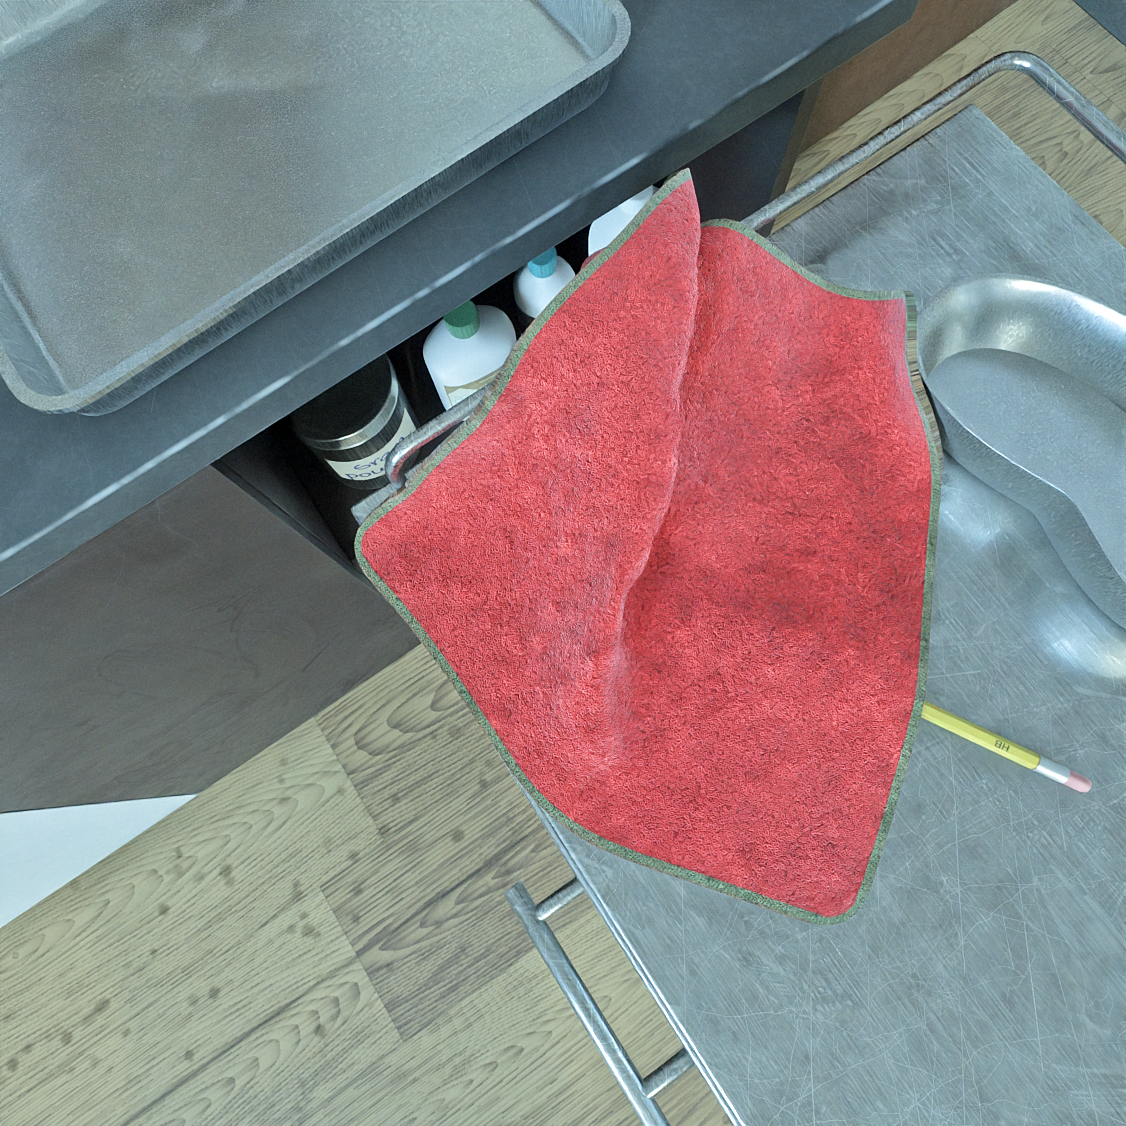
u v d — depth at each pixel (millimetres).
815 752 347
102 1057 1106
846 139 1412
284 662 845
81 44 463
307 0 462
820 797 342
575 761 346
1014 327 381
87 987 1130
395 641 1039
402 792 1172
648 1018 1077
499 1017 1088
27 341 405
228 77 451
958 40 1430
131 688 666
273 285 380
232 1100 1082
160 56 457
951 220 414
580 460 354
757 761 347
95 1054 1107
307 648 851
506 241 416
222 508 515
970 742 348
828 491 375
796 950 331
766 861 337
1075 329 370
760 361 384
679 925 336
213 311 374
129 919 1149
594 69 396
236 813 1178
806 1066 321
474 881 1135
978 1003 323
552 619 361
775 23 440
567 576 361
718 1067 322
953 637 360
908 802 343
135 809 975
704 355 374
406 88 442
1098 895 330
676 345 343
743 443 383
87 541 458
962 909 332
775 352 386
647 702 356
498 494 376
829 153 1407
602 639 337
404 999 1101
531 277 736
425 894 1134
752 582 366
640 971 349
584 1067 1067
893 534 369
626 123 429
